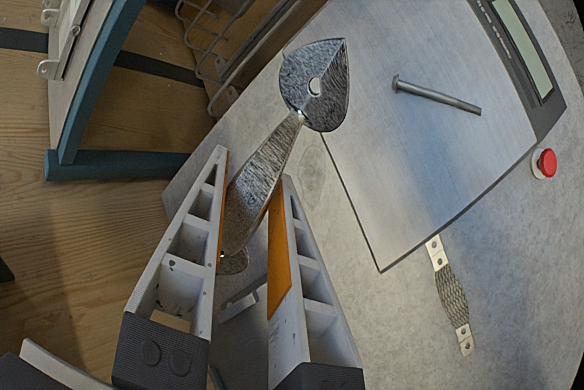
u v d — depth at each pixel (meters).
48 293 0.355
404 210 0.306
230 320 0.430
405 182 0.305
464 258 0.334
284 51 0.376
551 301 0.255
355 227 0.415
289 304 0.080
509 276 0.296
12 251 0.319
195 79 0.966
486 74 0.248
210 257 0.074
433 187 0.288
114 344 0.422
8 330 0.267
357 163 0.333
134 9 0.301
